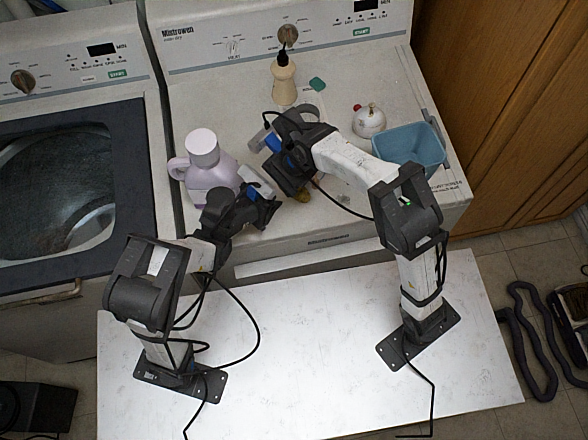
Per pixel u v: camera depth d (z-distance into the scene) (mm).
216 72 1360
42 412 1643
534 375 1887
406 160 1236
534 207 1937
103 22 1229
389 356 1011
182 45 1286
